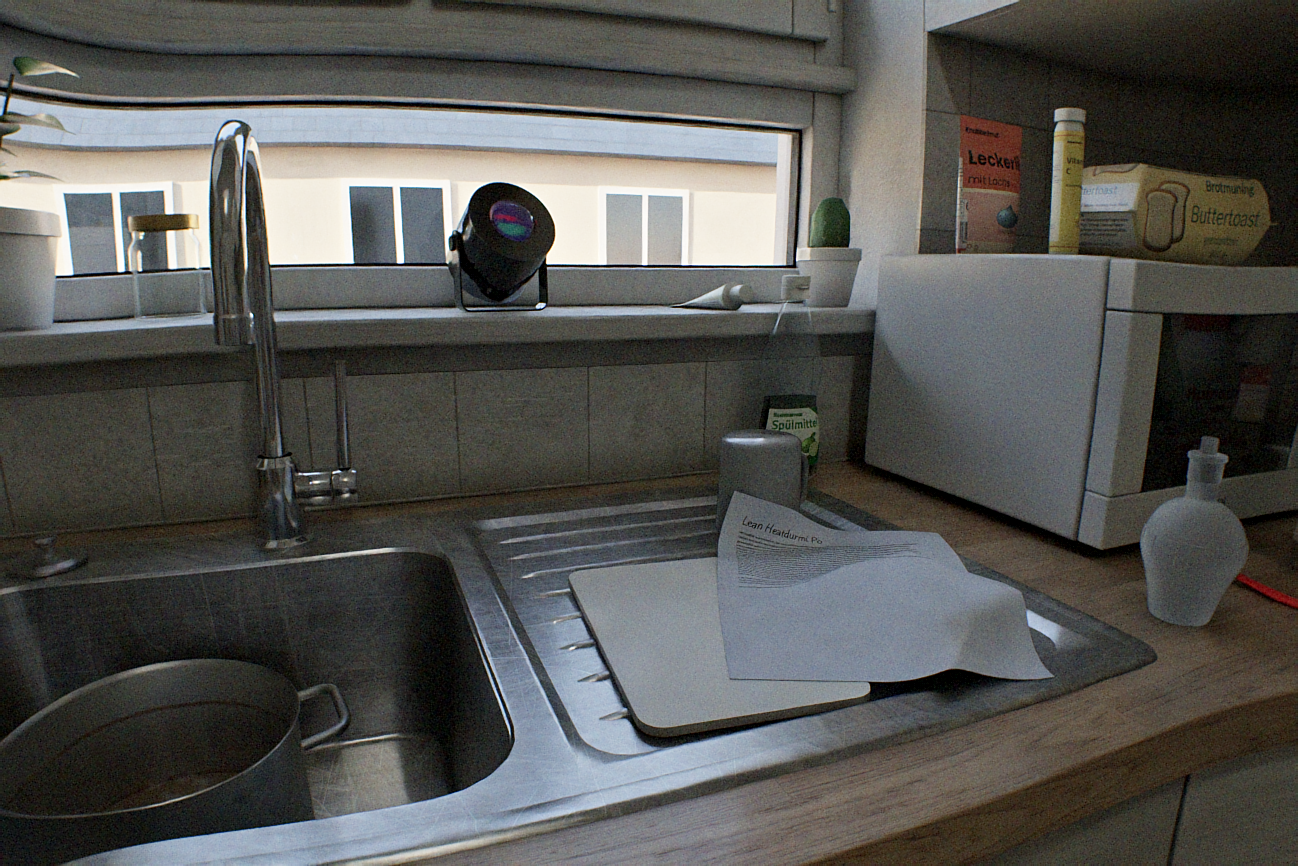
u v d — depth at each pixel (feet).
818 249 3.214
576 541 2.401
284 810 1.711
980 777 1.245
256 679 2.027
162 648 2.097
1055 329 2.238
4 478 2.283
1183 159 3.744
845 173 3.696
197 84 2.718
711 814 1.174
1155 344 2.040
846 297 3.299
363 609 2.280
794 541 2.361
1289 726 1.487
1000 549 2.302
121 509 2.436
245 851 1.049
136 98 2.667
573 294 3.411
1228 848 1.763
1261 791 1.755
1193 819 1.689
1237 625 1.746
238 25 2.624
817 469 3.236
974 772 1.259
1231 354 2.188
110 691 1.915
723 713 1.423
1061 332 2.218
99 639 2.030
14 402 2.248
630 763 1.285
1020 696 1.465
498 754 1.492
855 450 3.399
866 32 3.423
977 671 1.526
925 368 2.784
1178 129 3.684
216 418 2.485
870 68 3.433
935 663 1.541
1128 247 2.563
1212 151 3.804
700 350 3.058
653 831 1.137
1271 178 4.000
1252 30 3.017
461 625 1.937
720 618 1.811
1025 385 2.366
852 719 1.412
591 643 1.732
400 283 3.153
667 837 1.124
